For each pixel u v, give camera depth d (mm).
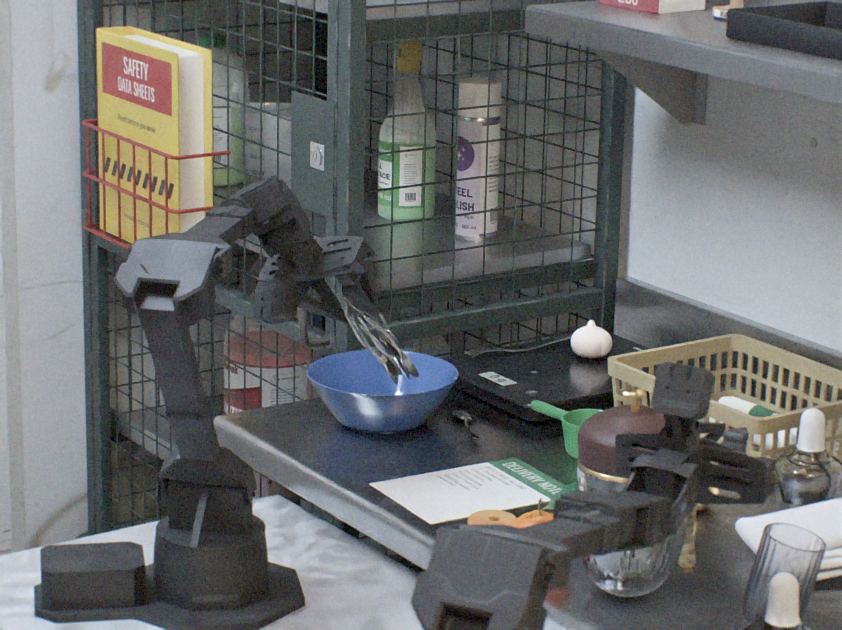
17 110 3615
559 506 1892
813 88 2541
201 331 3911
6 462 3753
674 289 3208
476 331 3650
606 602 2340
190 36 3763
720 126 3078
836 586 2396
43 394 3763
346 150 2960
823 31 2597
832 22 2824
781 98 2968
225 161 3584
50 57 3626
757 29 2691
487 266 3175
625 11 2947
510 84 3479
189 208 3268
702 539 2521
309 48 3902
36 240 3688
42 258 3702
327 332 3066
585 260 3274
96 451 3769
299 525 2708
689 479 1966
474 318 3146
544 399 2905
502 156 3523
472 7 3056
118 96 3348
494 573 1673
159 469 3879
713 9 2883
